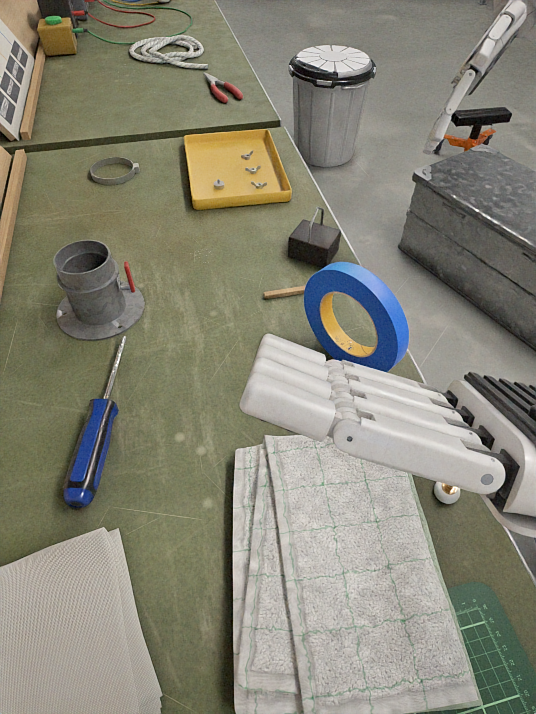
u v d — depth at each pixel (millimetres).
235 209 762
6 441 491
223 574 410
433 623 345
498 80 3288
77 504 434
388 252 2070
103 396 528
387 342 476
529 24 588
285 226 733
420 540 389
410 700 325
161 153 876
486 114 2398
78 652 364
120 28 1323
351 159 2583
